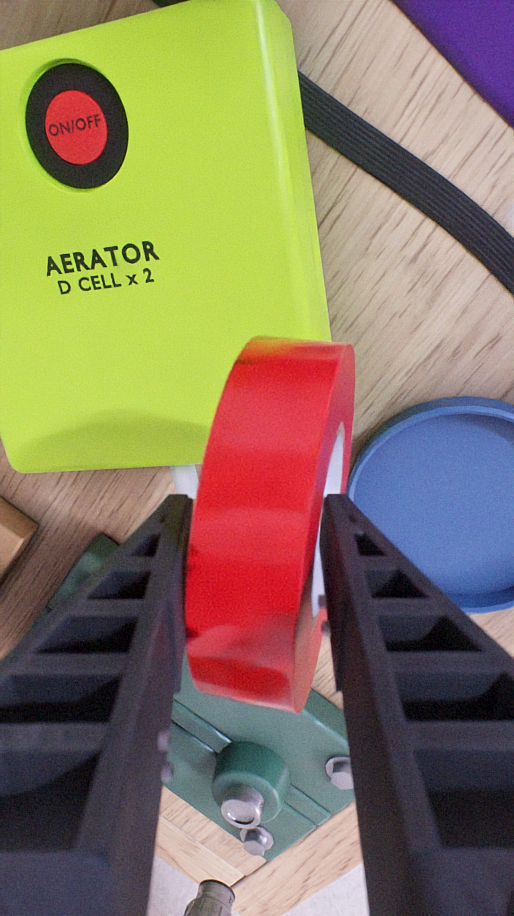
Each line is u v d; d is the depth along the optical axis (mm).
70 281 222
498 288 228
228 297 211
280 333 212
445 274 231
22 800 75
